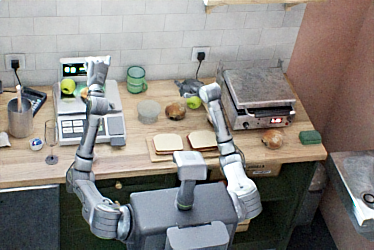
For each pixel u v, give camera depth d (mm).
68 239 3200
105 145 2986
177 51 3259
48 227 3039
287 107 3155
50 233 3072
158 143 2969
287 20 3281
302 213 3835
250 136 3147
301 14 3275
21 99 2932
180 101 3264
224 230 2240
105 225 2309
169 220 2291
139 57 3232
